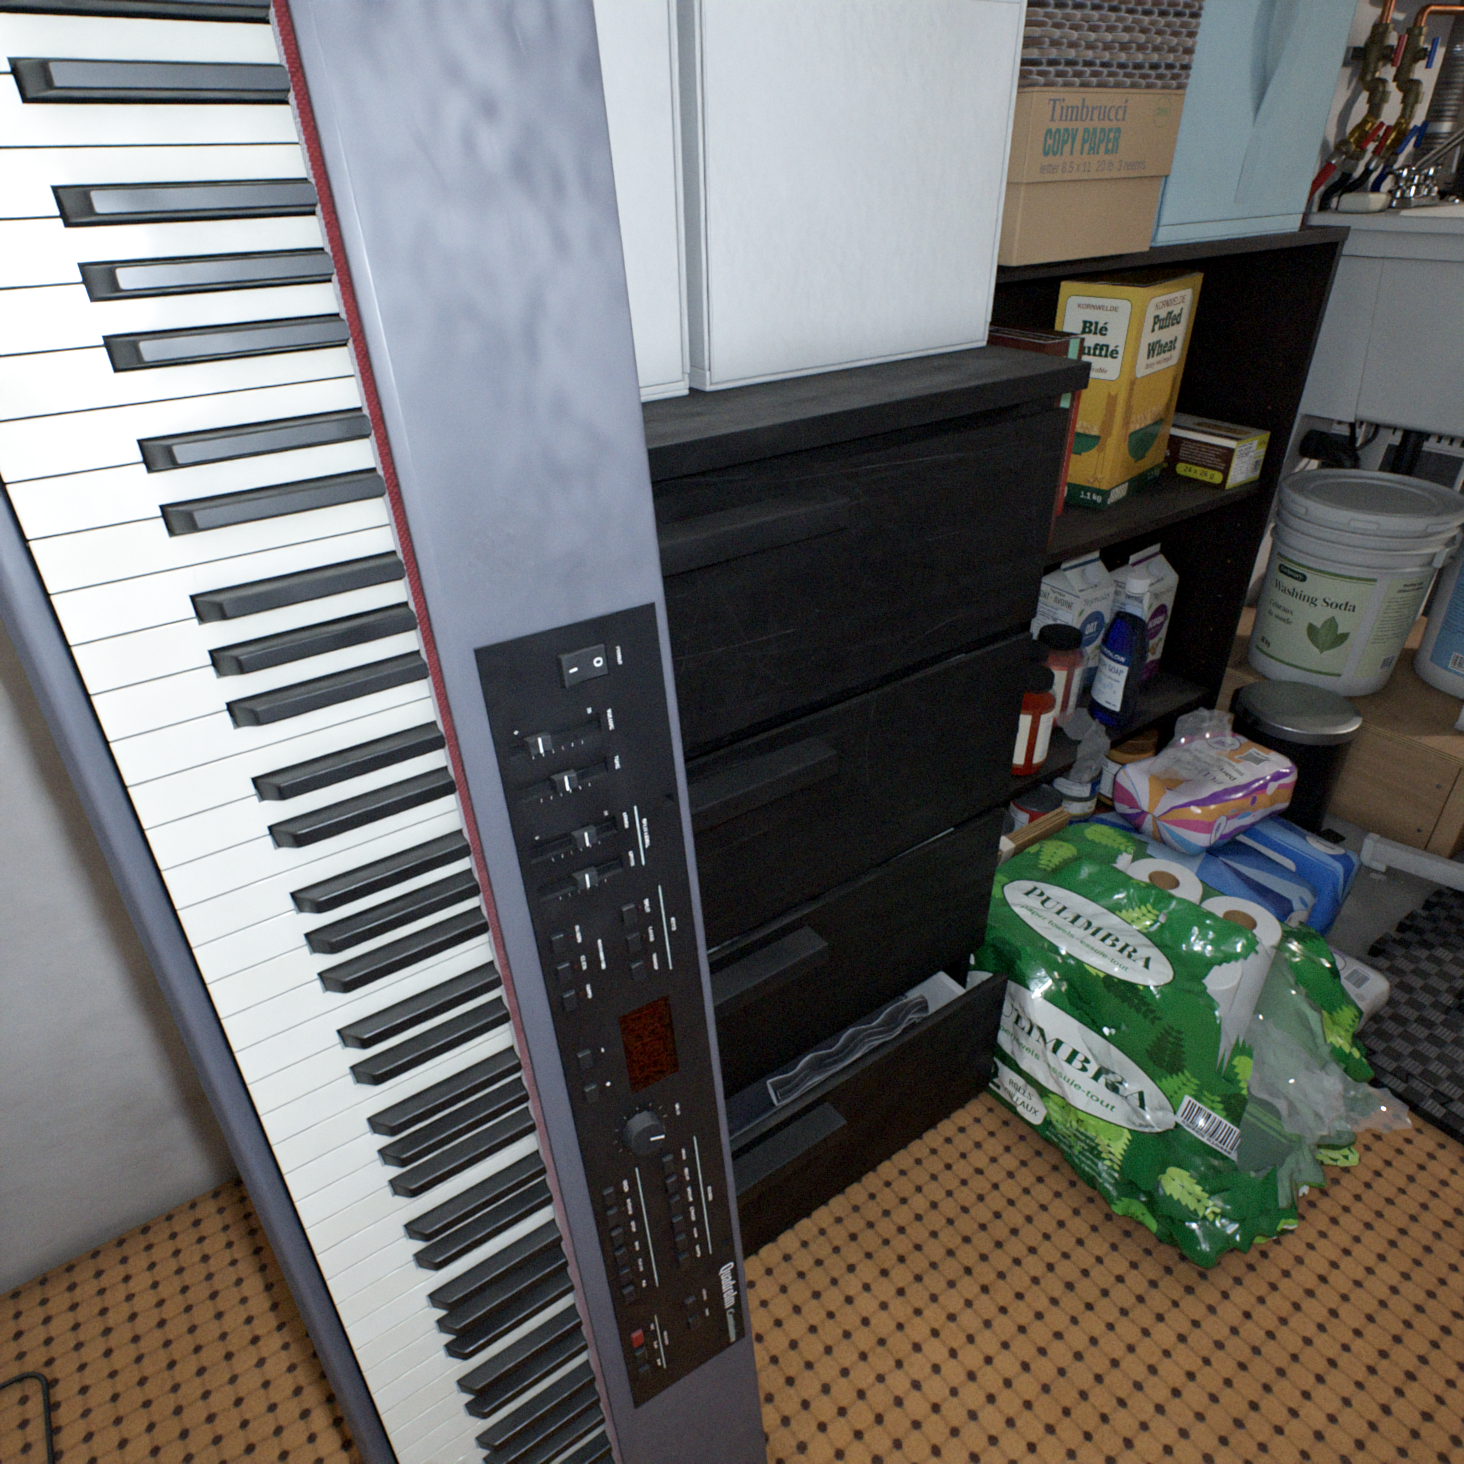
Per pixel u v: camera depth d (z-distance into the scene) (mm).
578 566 521
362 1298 623
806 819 929
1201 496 1492
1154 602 1686
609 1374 760
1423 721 1835
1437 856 1732
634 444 515
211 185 390
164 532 429
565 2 430
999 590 954
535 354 473
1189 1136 1172
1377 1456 998
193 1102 1209
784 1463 1002
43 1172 1132
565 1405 766
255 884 501
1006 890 1327
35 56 358
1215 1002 1152
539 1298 704
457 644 501
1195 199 1162
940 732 997
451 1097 598
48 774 958
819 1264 1180
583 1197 680
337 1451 1019
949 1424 1030
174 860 474
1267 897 1445
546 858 570
